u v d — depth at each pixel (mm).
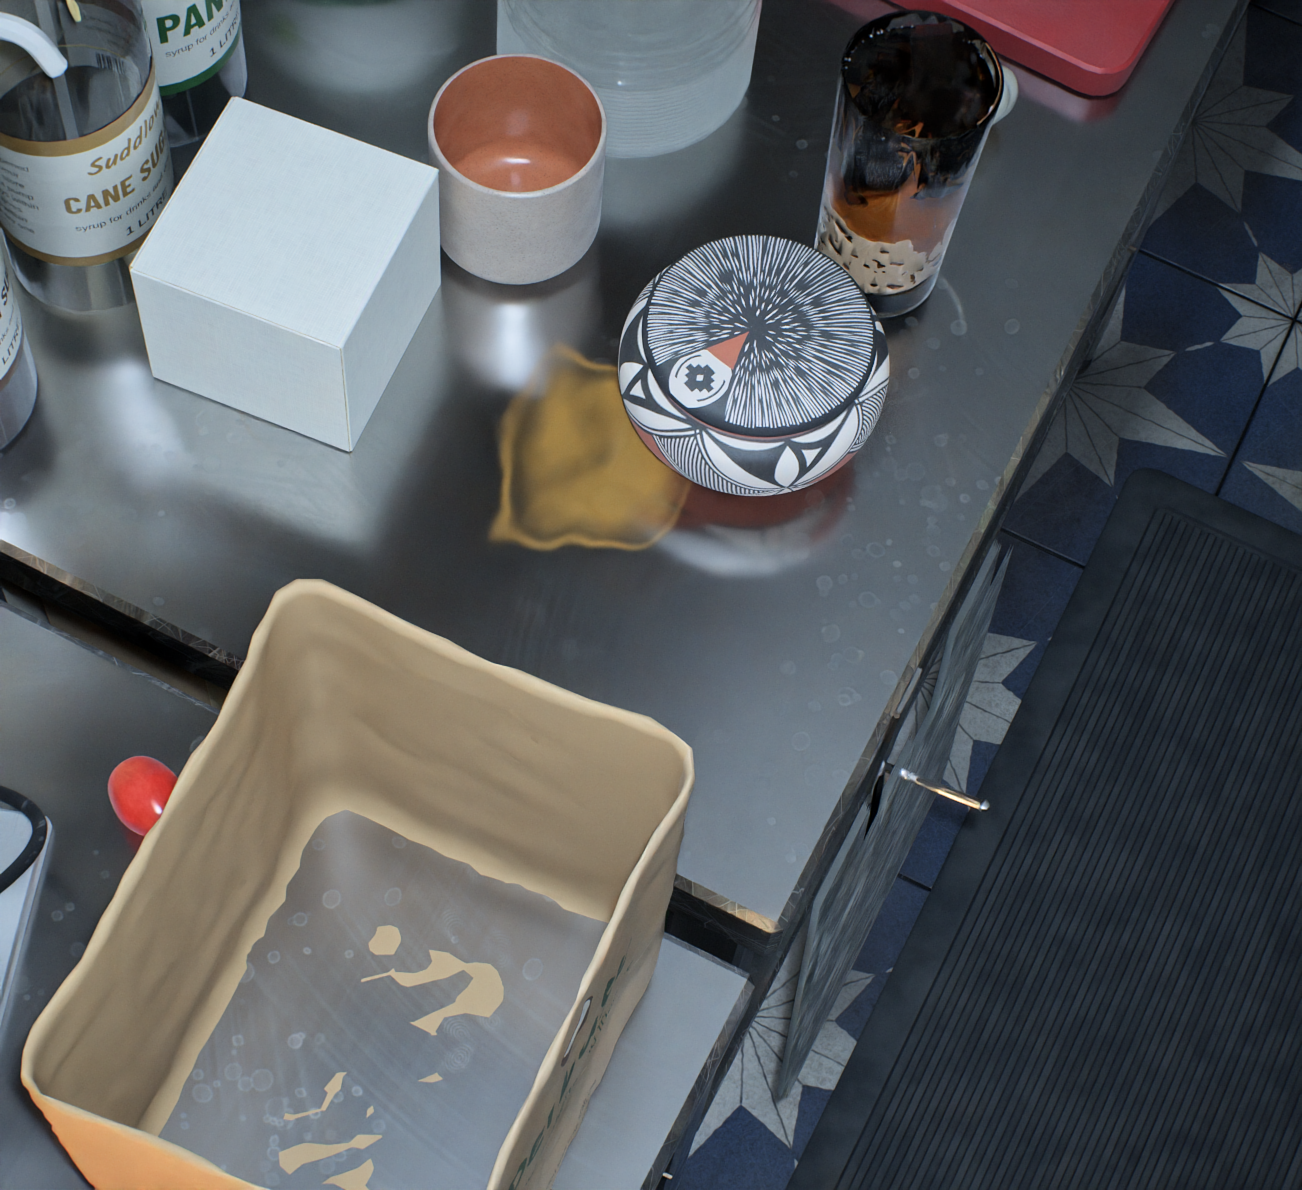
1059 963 1840
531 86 1170
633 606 1121
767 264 1114
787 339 1097
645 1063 1032
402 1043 1030
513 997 1041
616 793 932
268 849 1002
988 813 1890
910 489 1154
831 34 1265
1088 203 1228
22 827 1050
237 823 939
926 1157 1773
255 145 1105
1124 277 1919
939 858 1876
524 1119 812
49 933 1042
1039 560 1988
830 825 1083
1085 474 2024
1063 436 2038
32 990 1031
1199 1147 1788
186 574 1116
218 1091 1017
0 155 1063
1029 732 1920
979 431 1169
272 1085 1020
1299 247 2132
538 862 1029
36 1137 1005
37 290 1161
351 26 1251
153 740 1082
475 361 1171
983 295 1202
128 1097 949
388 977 1042
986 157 1237
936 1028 1816
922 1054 1806
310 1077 1022
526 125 1199
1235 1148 1789
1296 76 2212
